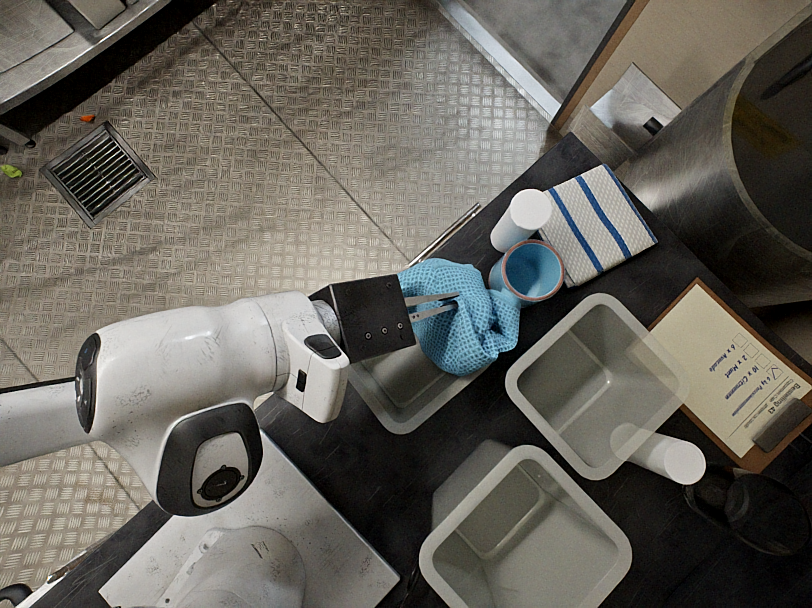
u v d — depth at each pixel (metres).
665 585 0.645
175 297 1.642
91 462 1.561
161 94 1.749
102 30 1.586
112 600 0.626
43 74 1.561
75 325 1.625
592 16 1.807
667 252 0.711
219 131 1.730
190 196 1.694
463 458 0.666
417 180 1.710
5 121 1.727
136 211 1.685
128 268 1.655
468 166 1.719
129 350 0.320
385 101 1.752
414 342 0.478
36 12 1.494
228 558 0.566
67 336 1.620
